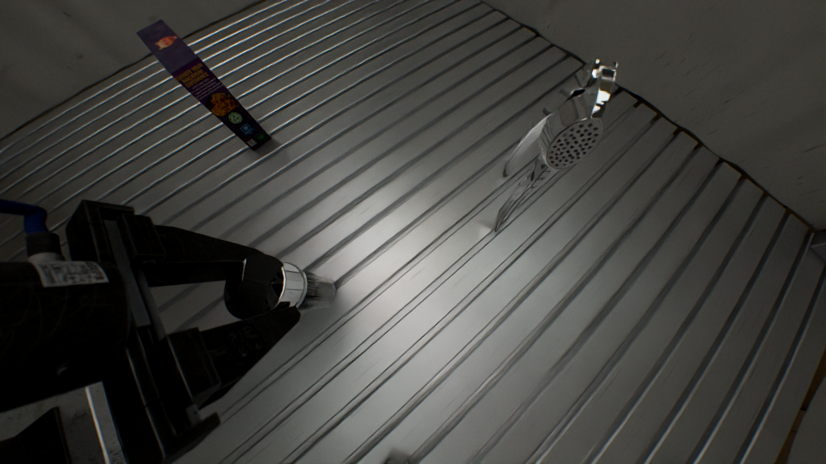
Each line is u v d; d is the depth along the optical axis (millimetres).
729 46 259
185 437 79
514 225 291
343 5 472
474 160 326
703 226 286
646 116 352
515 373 234
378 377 236
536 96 368
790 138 260
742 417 212
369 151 334
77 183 325
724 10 245
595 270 275
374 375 235
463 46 414
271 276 159
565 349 241
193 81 232
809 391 583
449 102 365
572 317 252
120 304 82
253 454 212
